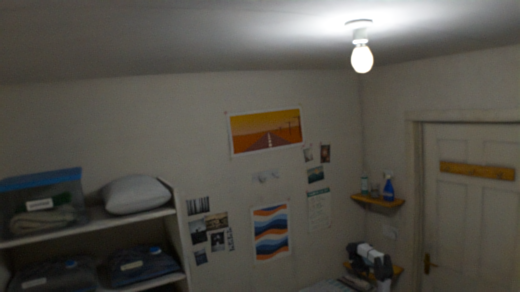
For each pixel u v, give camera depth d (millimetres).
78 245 1608
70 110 1549
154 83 1743
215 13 775
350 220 2525
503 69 1525
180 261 1577
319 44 1298
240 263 2081
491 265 1781
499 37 1250
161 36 939
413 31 1115
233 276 2064
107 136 1647
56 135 1525
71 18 662
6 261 1361
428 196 2146
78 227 1294
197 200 1908
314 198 2326
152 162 1771
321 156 2328
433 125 2042
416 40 1295
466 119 1745
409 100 2092
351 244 1953
